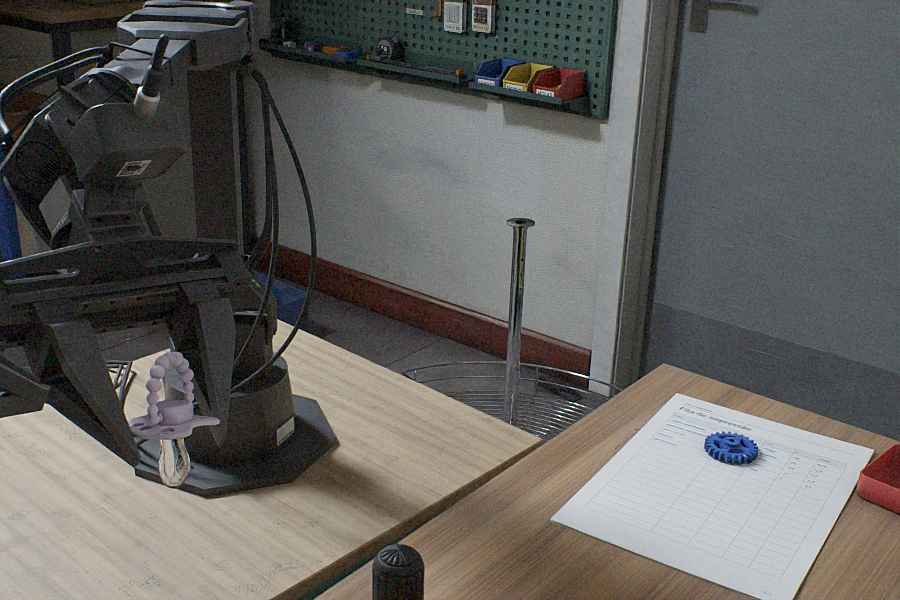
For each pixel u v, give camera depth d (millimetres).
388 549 757
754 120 2398
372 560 874
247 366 1056
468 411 1179
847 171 2297
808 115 2316
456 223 2917
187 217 3256
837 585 858
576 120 2573
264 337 1043
